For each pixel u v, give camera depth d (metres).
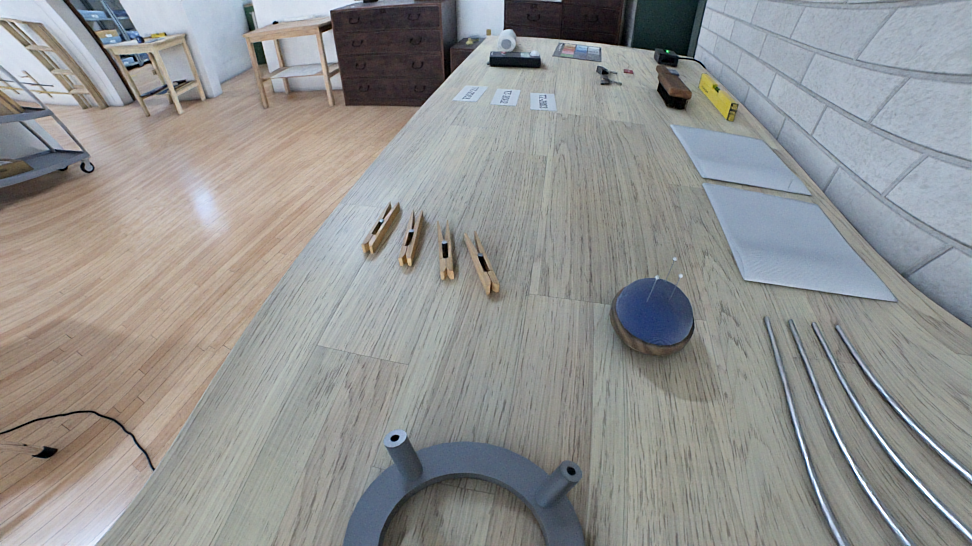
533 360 0.307
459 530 0.214
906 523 0.200
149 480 0.223
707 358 0.300
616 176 0.518
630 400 0.277
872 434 0.236
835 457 0.227
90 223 2.066
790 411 0.253
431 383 0.293
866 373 0.272
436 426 0.267
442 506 0.225
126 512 0.208
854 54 0.488
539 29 2.530
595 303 0.350
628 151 0.575
